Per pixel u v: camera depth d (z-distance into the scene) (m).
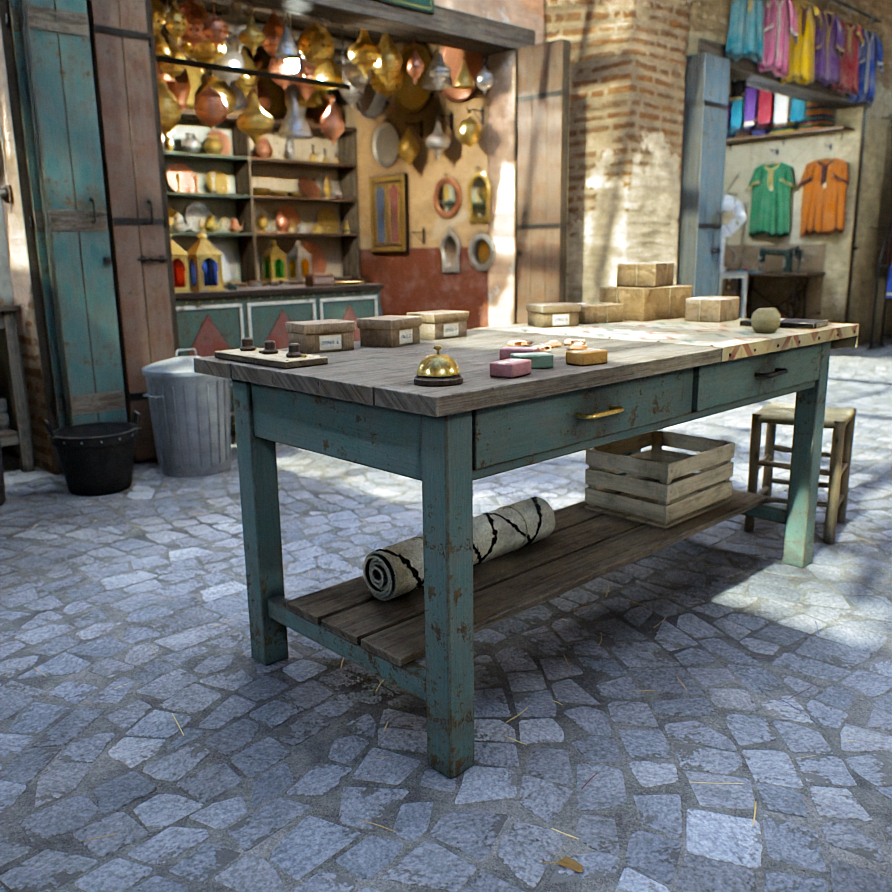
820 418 2.656
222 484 3.857
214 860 1.457
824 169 8.476
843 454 3.138
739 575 2.707
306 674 2.102
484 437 1.581
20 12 3.599
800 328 2.498
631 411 1.909
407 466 1.620
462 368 1.752
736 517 3.278
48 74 3.658
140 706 1.959
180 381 3.847
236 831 1.530
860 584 2.612
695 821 1.540
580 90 5.778
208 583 2.689
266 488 2.059
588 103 5.749
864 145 8.392
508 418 1.620
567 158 5.626
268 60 6.670
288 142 6.720
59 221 3.781
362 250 7.261
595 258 5.925
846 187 8.457
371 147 6.960
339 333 2.081
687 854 1.458
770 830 1.514
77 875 1.427
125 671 2.128
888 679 2.034
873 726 1.836
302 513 3.410
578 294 6.081
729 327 2.568
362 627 1.891
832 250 8.657
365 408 1.684
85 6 3.714
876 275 9.121
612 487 2.643
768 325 2.361
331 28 6.107
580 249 6.000
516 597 2.044
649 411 1.960
